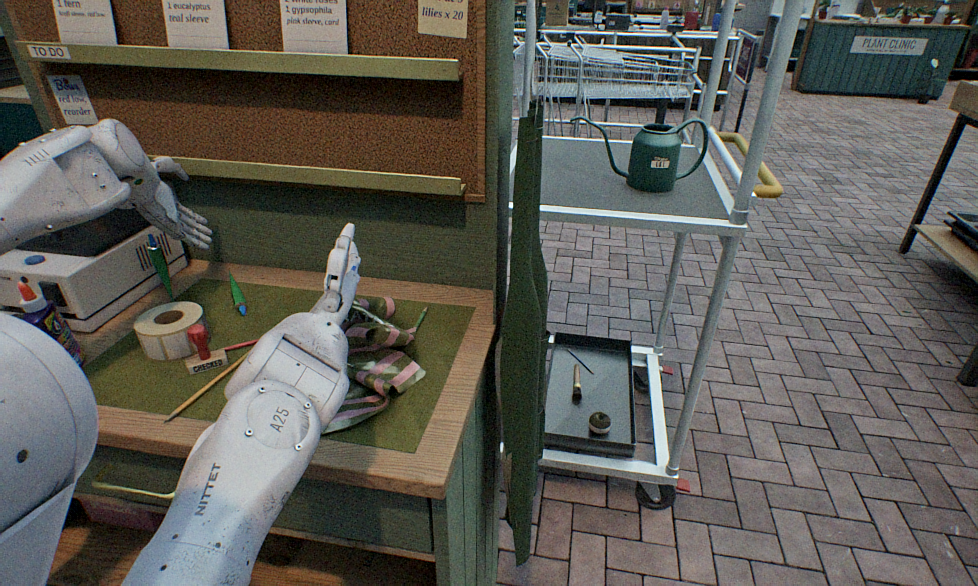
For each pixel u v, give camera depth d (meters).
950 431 2.087
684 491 1.687
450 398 0.789
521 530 1.083
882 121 6.436
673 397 2.231
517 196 0.773
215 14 0.860
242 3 0.861
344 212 1.028
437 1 0.808
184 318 0.860
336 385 0.538
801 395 2.251
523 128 0.744
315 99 0.920
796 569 1.598
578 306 2.821
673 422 2.109
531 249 0.825
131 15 0.903
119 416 0.751
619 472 1.669
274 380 0.511
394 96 0.893
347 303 0.645
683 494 1.828
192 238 0.942
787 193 4.298
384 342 0.781
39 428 0.215
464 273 1.049
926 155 5.257
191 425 0.738
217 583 0.380
